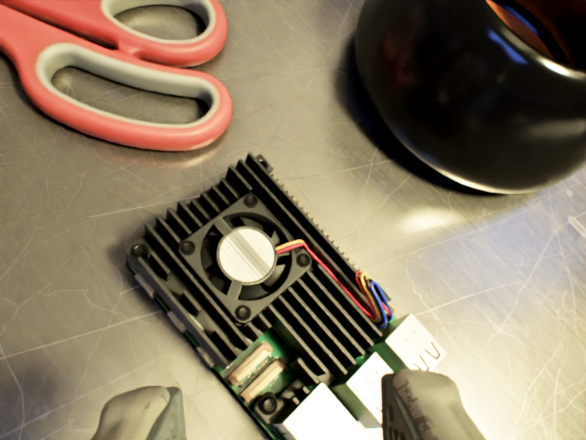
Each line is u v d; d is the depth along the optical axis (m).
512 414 0.178
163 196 0.175
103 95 0.184
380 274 0.186
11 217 0.159
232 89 0.200
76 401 0.144
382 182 0.202
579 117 0.168
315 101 0.208
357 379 0.145
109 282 0.159
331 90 0.213
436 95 0.176
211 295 0.147
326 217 0.189
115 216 0.168
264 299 0.146
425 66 0.174
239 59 0.207
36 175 0.166
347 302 0.155
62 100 0.167
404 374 0.092
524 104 0.165
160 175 0.178
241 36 0.211
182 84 0.184
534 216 0.216
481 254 0.201
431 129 0.183
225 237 0.151
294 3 0.227
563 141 0.175
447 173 0.195
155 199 0.174
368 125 0.211
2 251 0.154
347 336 0.150
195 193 0.179
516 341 0.190
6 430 0.137
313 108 0.207
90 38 0.187
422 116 0.183
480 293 0.194
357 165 0.202
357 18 0.233
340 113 0.210
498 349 0.186
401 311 0.182
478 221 0.207
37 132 0.172
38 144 0.170
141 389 0.091
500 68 0.161
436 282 0.190
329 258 0.158
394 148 0.210
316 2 0.230
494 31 0.160
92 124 0.168
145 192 0.174
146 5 0.203
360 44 0.202
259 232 0.154
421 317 0.183
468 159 0.185
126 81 0.184
